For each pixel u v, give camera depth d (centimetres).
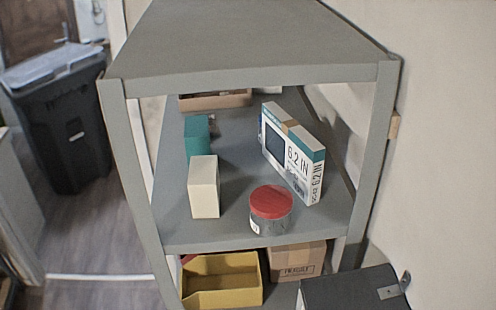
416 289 46.4
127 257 230.8
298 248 79.4
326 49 48.8
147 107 142.5
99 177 303.6
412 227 48.4
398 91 50.2
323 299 50.8
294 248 79.5
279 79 44.7
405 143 49.6
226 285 85.9
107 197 281.9
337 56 46.5
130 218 262.3
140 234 57.0
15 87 204.6
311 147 60.6
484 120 31.0
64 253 230.3
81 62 240.6
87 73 244.0
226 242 60.5
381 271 54.2
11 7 295.0
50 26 316.8
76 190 280.6
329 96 84.5
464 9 31.1
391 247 55.7
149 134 149.6
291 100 101.6
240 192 70.6
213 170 63.5
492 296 28.6
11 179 209.9
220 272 88.0
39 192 285.8
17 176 219.2
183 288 82.0
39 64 228.4
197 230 62.5
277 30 56.6
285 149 69.2
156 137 150.8
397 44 48.3
